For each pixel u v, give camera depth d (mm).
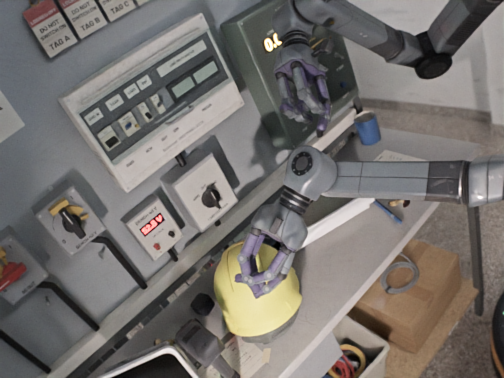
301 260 1082
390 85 3069
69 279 968
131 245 1049
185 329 824
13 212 850
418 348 1408
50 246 920
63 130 874
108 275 1030
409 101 3027
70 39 810
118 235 1020
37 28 764
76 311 966
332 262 1030
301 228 772
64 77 845
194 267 1184
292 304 905
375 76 3126
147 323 1176
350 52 3156
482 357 1467
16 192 844
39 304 934
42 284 892
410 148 1263
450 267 1421
